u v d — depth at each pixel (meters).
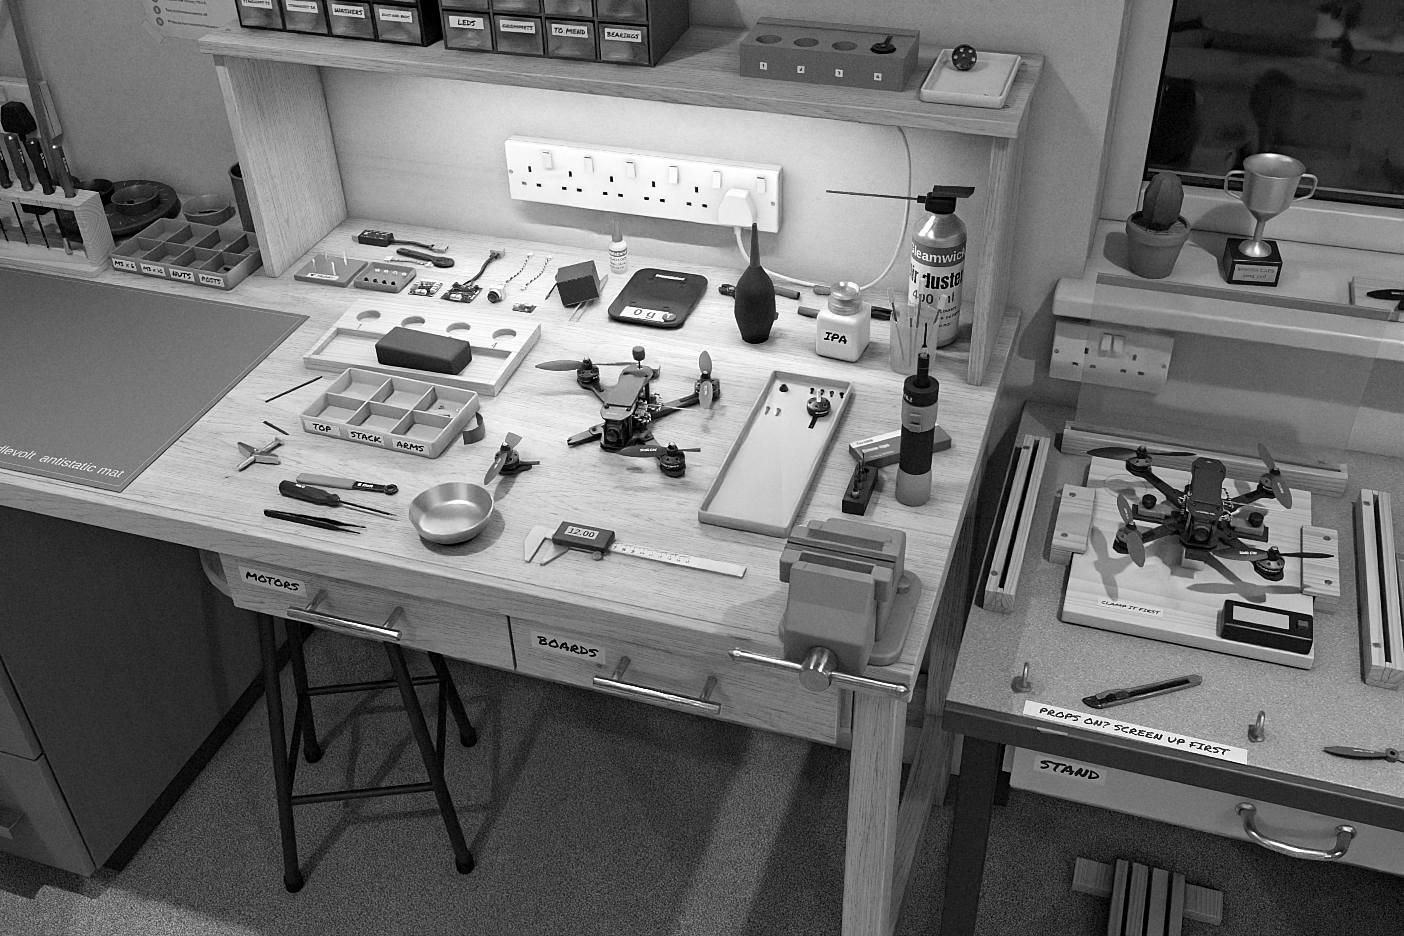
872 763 1.465
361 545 1.476
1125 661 1.503
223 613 2.379
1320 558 1.586
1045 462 1.756
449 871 2.230
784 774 2.371
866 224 1.833
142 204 2.063
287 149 1.924
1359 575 1.597
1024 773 1.515
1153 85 1.784
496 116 1.920
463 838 2.200
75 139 2.191
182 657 2.290
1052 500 1.729
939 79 1.565
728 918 2.145
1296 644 1.470
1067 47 1.618
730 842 2.260
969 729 1.461
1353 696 1.453
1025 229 1.765
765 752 2.411
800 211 1.853
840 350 1.728
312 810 2.337
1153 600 1.549
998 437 1.959
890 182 1.788
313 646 2.655
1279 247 1.833
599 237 1.980
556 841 2.272
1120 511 1.565
